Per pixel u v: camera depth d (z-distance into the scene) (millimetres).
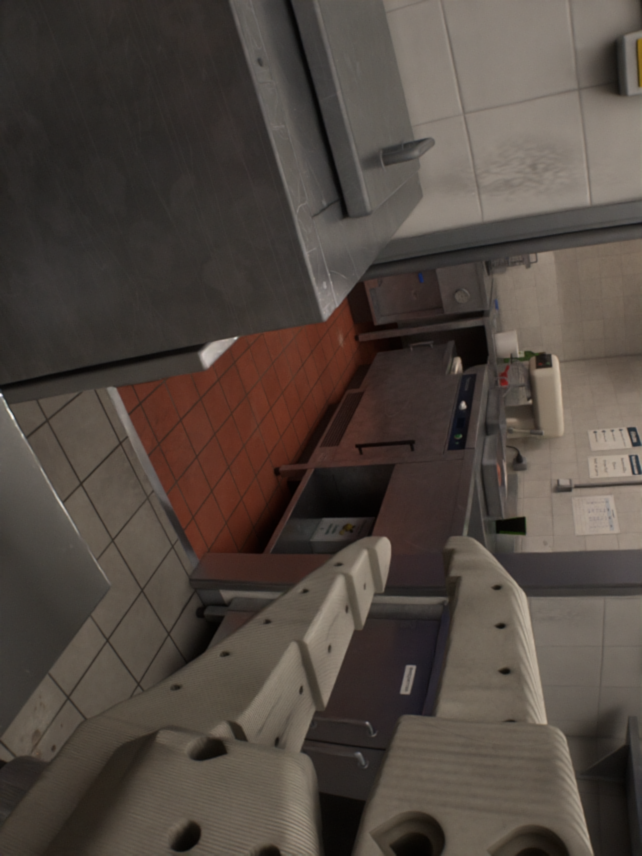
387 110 700
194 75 432
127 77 448
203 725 72
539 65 855
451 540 113
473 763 50
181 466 1929
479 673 76
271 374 2585
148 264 546
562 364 4046
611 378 3689
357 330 3751
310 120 525
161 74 439
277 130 453
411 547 1861
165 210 509
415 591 1602
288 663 87
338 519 2462
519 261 3458
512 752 51
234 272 524
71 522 358
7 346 669
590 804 1585
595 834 1508
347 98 542
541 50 842
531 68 862
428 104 944
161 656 1743
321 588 103
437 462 2232
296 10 494
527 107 897
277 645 90
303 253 494
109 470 1609
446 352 3313
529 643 81
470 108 927
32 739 1258
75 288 589
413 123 971
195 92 440
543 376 2953
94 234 545
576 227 977
